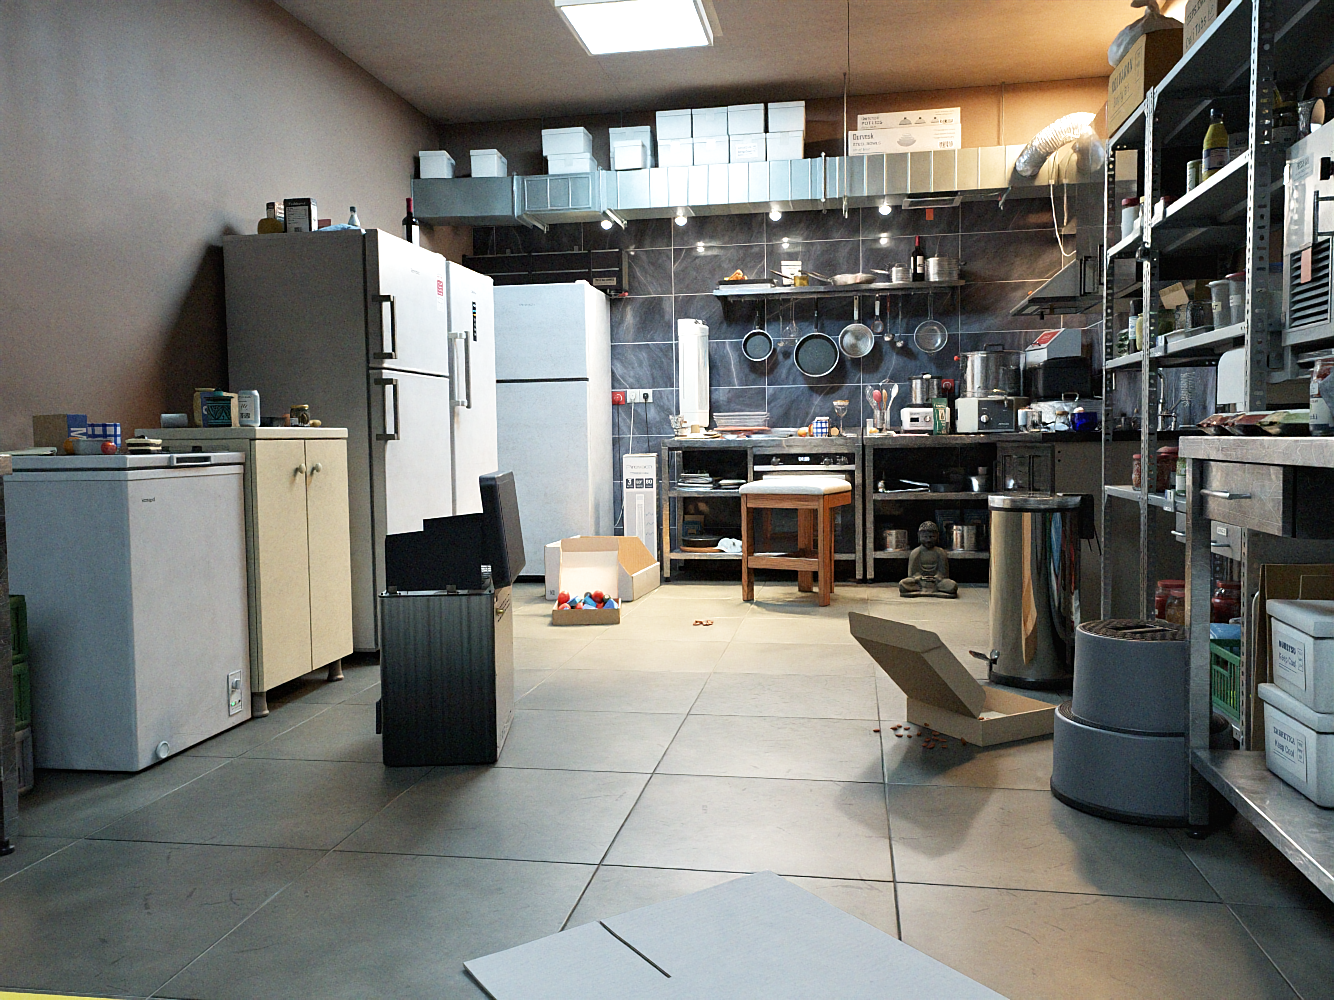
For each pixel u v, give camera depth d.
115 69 3.725
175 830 2.454
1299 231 2.471
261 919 1.989
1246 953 1.811
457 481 4.988
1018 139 6.010
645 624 5.021
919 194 5.816
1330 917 1.942
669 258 6.942
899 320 6.711
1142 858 2.209
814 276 6.600
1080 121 5.368
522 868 2.197
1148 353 3.498
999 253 6.585
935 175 5.753
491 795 2.649
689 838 2.345
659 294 6.967
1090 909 1.978
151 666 2.914
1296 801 1.966
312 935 1.920
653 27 4.953
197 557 3.116
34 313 3.347
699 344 6.729
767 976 1.735
